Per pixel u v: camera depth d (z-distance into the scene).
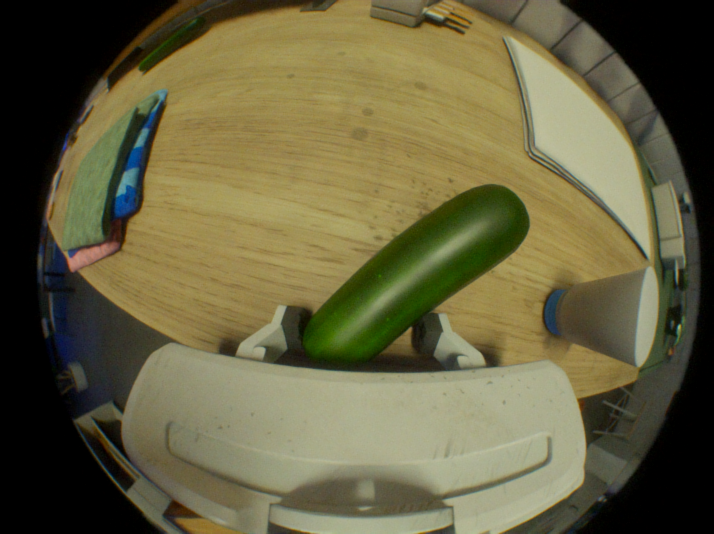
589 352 0.179
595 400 1.197
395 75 0.169
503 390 0.082
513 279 0.170
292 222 0.158
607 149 0.184
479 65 0.179
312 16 0.166
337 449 0.063
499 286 0.169
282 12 0.163
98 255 0.127
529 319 0.171
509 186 0.173
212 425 0.061
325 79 0.163
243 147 0.156
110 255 0.140
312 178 0.160
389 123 0.166
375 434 0.069
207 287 0.151
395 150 0.166
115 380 0.879
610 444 0.928
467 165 0.170
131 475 0.347
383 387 0.085
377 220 0.163
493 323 0.168
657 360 0.224
